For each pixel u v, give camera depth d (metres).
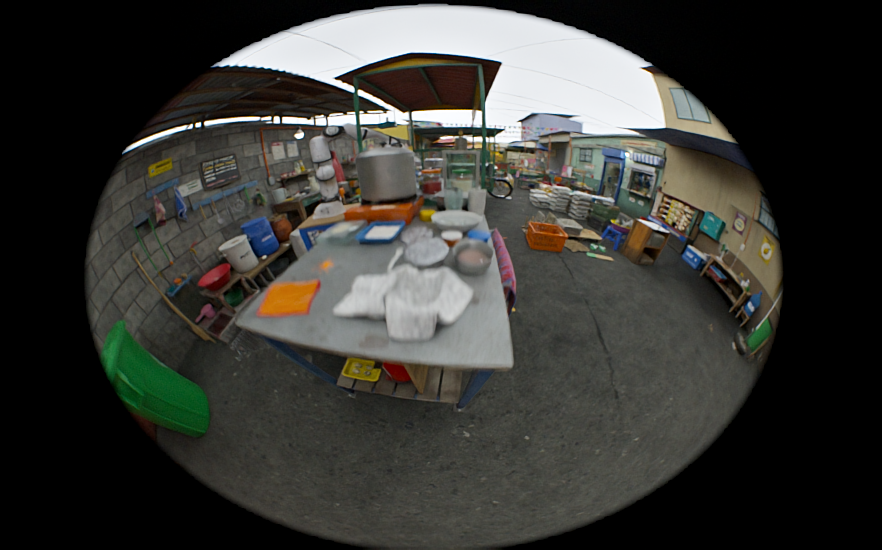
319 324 0.371
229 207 1.323
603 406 0.670
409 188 0.813
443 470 0.506
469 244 0.583
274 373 0.930
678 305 1.181
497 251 0.697
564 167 5.046
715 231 1.138
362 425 0.722
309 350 1.113
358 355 0.319
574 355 1.010
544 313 1.334
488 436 0.663
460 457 0.570
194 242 1.014
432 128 2.346
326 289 0.466
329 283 0.487
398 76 0.596
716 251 1.260
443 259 0.536
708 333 0.759
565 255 2.019
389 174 0.722
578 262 1.894
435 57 0.366
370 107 1.922
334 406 0.803
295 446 0.535
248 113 0.988
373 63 0.374
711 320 0.858
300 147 1.969
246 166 1.311
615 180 4.576
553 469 0.412
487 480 0.429
